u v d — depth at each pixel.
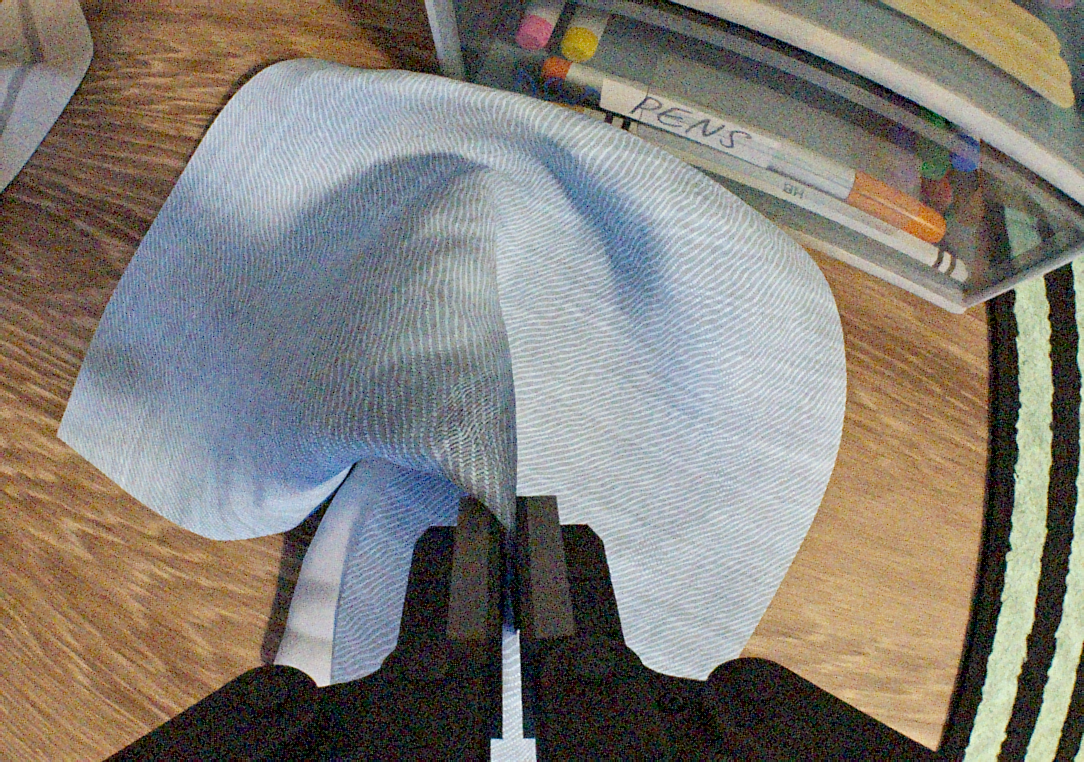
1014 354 0.194
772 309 0.171
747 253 0.167
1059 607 0.181
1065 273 0.198
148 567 0.195
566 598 0.086
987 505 0.191
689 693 0.074
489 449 0.108
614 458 0.196
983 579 0.185
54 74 0.213
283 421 0.137
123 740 0.186
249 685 0.065
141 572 0.195
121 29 0.227
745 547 0.190
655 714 0.065
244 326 0.188
